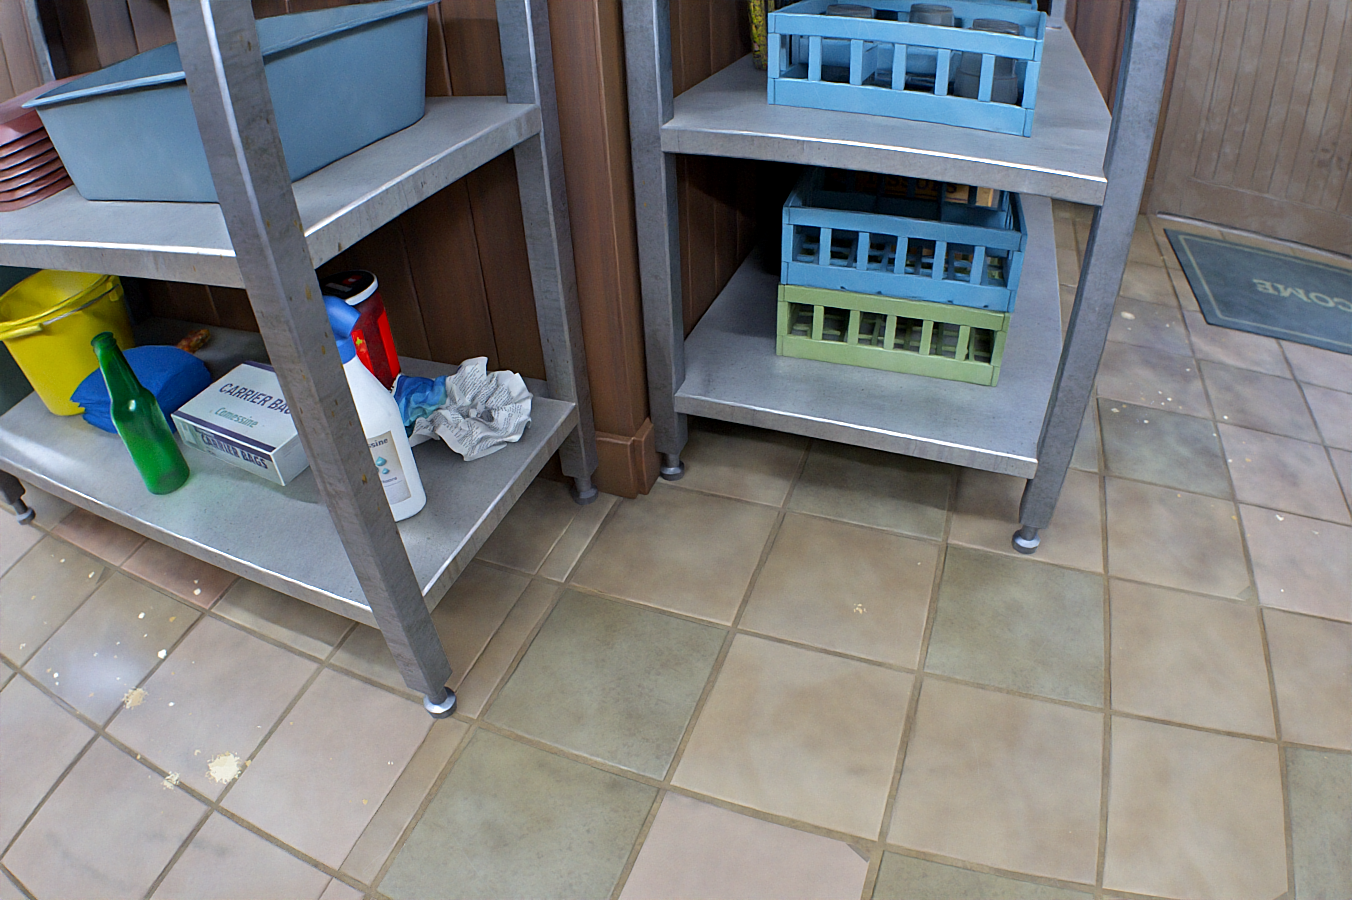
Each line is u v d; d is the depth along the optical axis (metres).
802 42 0.844
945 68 0.719
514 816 0.681
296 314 0.480
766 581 0.904
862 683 0.789
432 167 0.578
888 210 1.035
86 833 0.630
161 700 0.768
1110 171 0.630
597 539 0.965
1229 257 1.602
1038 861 0.623
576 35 0.685
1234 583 0.859
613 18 0.697
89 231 0.533
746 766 0.720
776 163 1.353
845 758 0.722
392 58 0.602
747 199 1.229
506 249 0.863
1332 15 1.347
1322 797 0.625
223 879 0.613
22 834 0.616
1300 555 0.886
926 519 0.974
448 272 0.910
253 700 0.776
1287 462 1.034
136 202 0.577
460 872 0.637
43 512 1.024
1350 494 0.971
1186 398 1.167
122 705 0.762
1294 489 0.986
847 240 1.169
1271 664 0.762
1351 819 0.599
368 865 0.637
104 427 0.902
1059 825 0.648
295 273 0.471
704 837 0.665
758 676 0.801
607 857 0.650
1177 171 1.726
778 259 1.242
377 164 0.577
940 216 0.971
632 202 0.831
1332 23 1.358
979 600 0.867
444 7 0.704
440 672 0.731
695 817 0.681
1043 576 0.890
